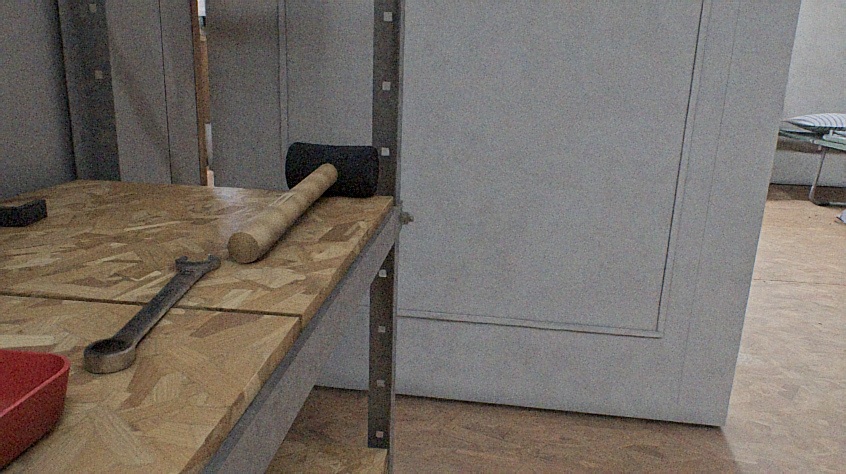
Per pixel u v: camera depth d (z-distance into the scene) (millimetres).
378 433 1075
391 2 689
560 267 1084
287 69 1062
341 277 461
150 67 914
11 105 651
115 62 828
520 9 987
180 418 251
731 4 945
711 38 961
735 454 1052
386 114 721
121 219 559
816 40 3654
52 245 474
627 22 971
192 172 1067
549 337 1119
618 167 1028
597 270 1077
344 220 586
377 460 768
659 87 989
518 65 1009
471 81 1025
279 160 1104
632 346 1103
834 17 3614
